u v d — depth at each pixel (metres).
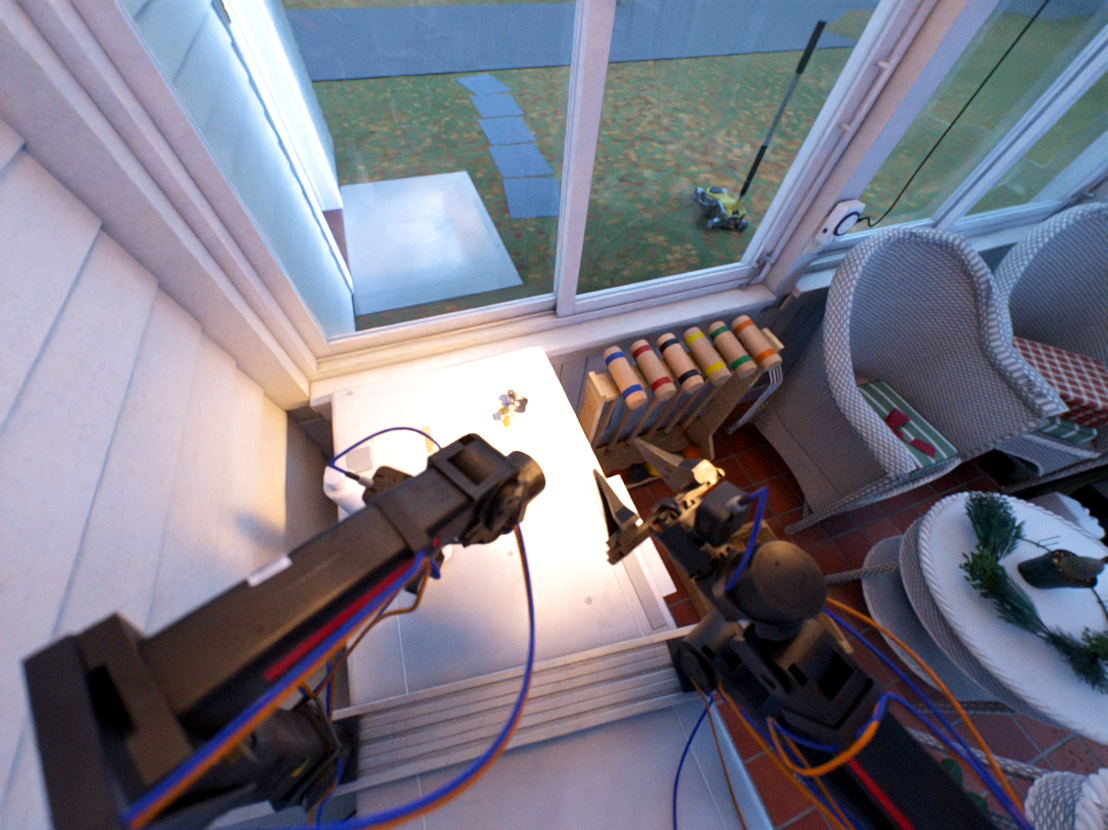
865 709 0.314
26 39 0.414
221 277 0.686
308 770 0.369
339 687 0.865
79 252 0.495
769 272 1.246
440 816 0.487
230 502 0.668
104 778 0.148
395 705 0.523
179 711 0.171
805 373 1.316
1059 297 1.554
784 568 0.310
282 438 0.913
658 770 0.519
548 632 0.605
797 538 1.571
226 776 0.198
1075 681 0.930
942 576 1.057
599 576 0.655
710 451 1.633
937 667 1.195
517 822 0.486
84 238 0.509
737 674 0.434
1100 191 1.486
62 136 0.469
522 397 0.837
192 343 0.674
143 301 0.585
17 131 0.454
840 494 1.321
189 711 0.173
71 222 0.498
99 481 0.448
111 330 0.516
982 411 1.313
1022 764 0.782
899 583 1.332
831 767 0.302
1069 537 1.134
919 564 1.122
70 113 0.457
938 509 1.166
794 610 0.295
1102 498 1.698
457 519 0.292
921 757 0.304
